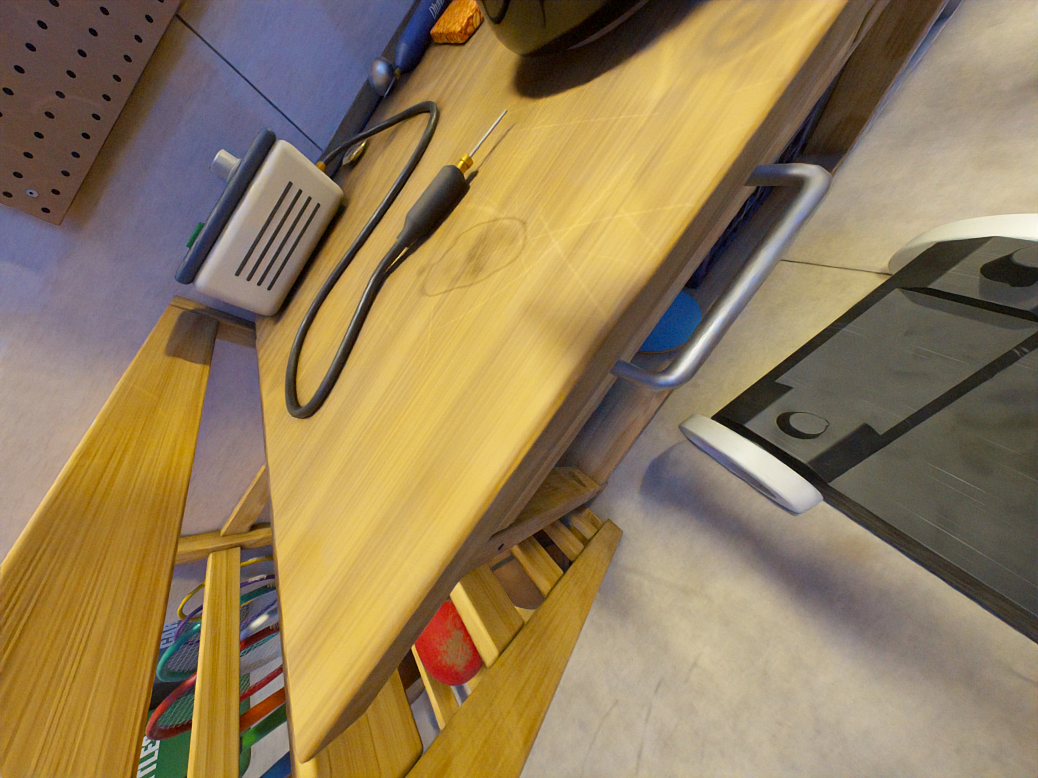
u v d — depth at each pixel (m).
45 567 0.120
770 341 0.628
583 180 0.109
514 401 0.092
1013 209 0.495
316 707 0.097
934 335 0.402
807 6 0.080
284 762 0.512
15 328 0.330
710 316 0.134
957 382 0.378
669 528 0.619
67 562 0.125
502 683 0.186
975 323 0.386
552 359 0.089
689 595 0.565
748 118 0.079
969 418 0.373
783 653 0.476
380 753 0.129
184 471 0.191
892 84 0.500
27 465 0.391
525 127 0.149
